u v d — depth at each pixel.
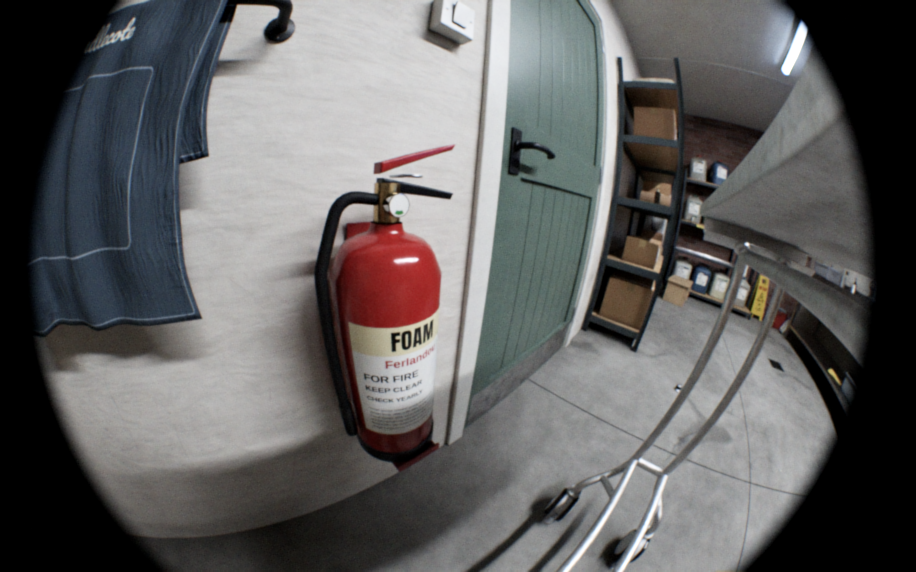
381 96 0.327
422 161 0.416
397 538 0.403
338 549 0.326
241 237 0.253
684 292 2.022
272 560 0.207
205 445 0.224
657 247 1.252
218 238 0.230
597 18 0.802
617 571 0.143
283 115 0.244
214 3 0.070
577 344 1.454
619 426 0.794
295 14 0.186
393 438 0.321
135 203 0.098
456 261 0.544
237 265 0.257
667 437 0.661
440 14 0.297
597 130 0.987
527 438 0.797
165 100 0.091
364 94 0.308
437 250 0.498
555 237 0.901
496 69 0.442
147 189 0.106
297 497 0.381
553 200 0.815
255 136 0.229
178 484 0.153
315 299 0.351
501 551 0.373
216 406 0.248
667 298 2.214
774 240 0.203
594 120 0.955
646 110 1.117
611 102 1.084
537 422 0.875
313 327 0.358
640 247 1.341
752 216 0.138
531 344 1.039
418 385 0.308
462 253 0.551
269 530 0.299
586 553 0.311
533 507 0.512
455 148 0.456
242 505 0.266
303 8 0.188
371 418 0.306
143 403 0.140
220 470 0.240
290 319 0.328
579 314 1.480
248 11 0.139
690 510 0.290
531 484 0.599
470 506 0.529
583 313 1.561
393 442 0.324
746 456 0.334
